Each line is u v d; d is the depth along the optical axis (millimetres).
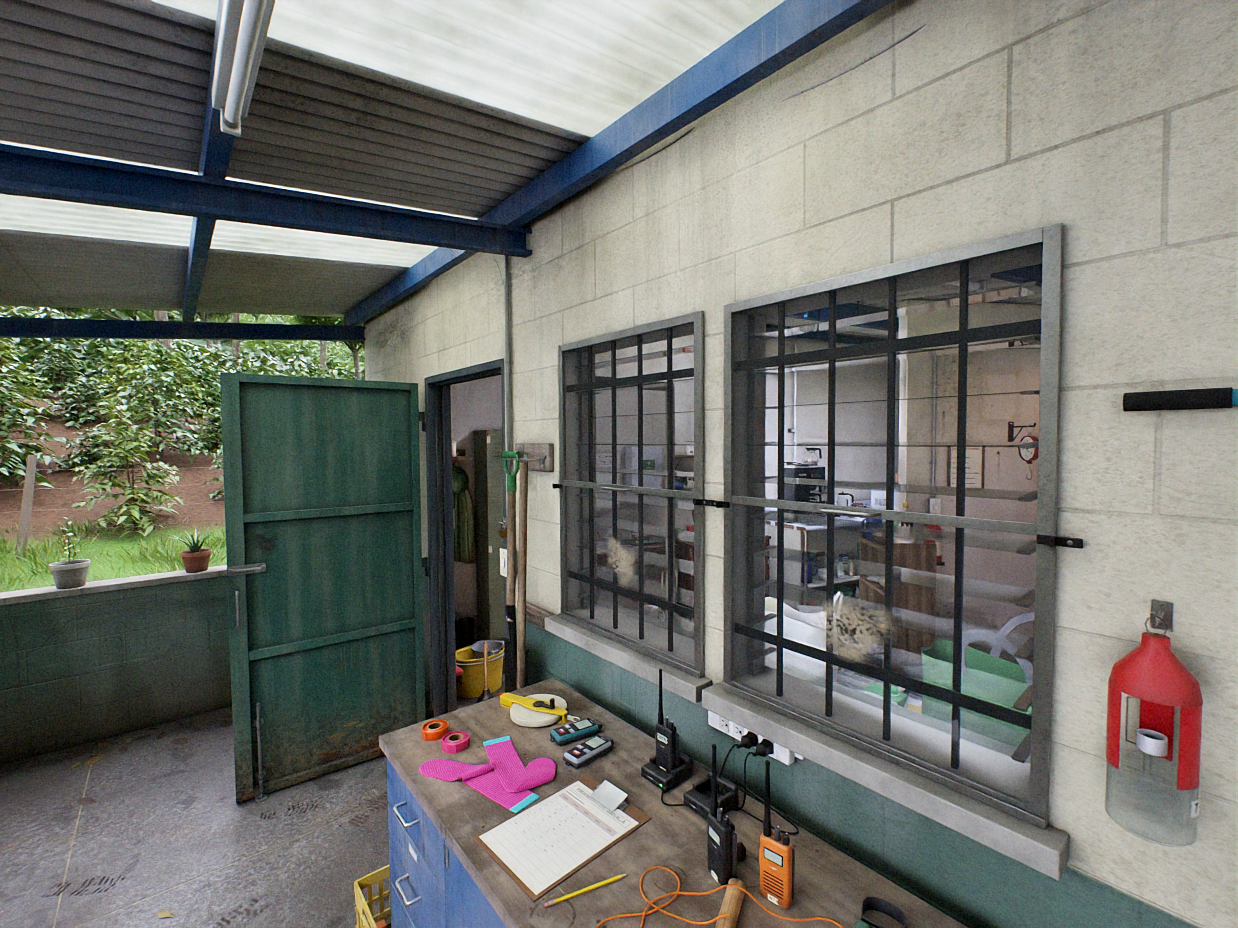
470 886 1163
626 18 1190
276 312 3744
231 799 2613
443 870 1281
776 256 1310
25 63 1171
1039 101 910
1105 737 870
